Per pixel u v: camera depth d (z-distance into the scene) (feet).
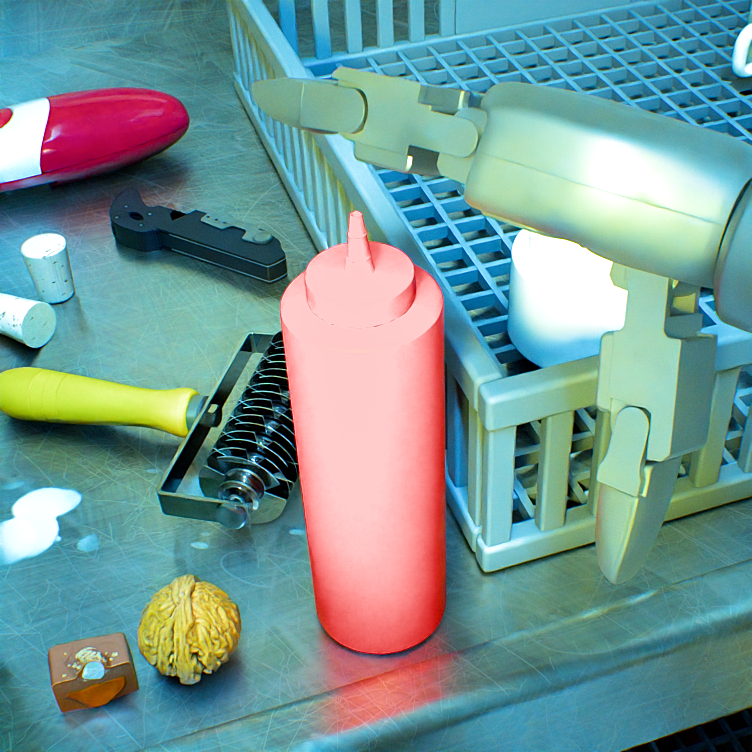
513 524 1.620
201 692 1.488
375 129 1.155
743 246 0.959
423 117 1.115
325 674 1.501
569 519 1.621
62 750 1.431
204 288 2.181
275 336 1.881
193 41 3.052
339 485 1.323
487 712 1.390
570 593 1.586
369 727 1.358
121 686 1.468
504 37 2.927
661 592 1.493
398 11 3.147
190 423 1.789
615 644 1.433
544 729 1.454
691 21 3.017
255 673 1.507
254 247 2.194
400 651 1.524
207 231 2.245
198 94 2.810
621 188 1.004
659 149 0.995
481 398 1.427
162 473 1.801
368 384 1.217
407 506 1.351
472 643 1.529
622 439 1.108
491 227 2.239
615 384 1.109
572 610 1.564
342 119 1.181
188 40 3.058
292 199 2.390
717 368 1.503
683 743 3.446
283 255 2.169
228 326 2.086
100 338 2.075
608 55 2.795
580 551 1.643
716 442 1.608
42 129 2.389
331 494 1.341
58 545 1.694
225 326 2.086
